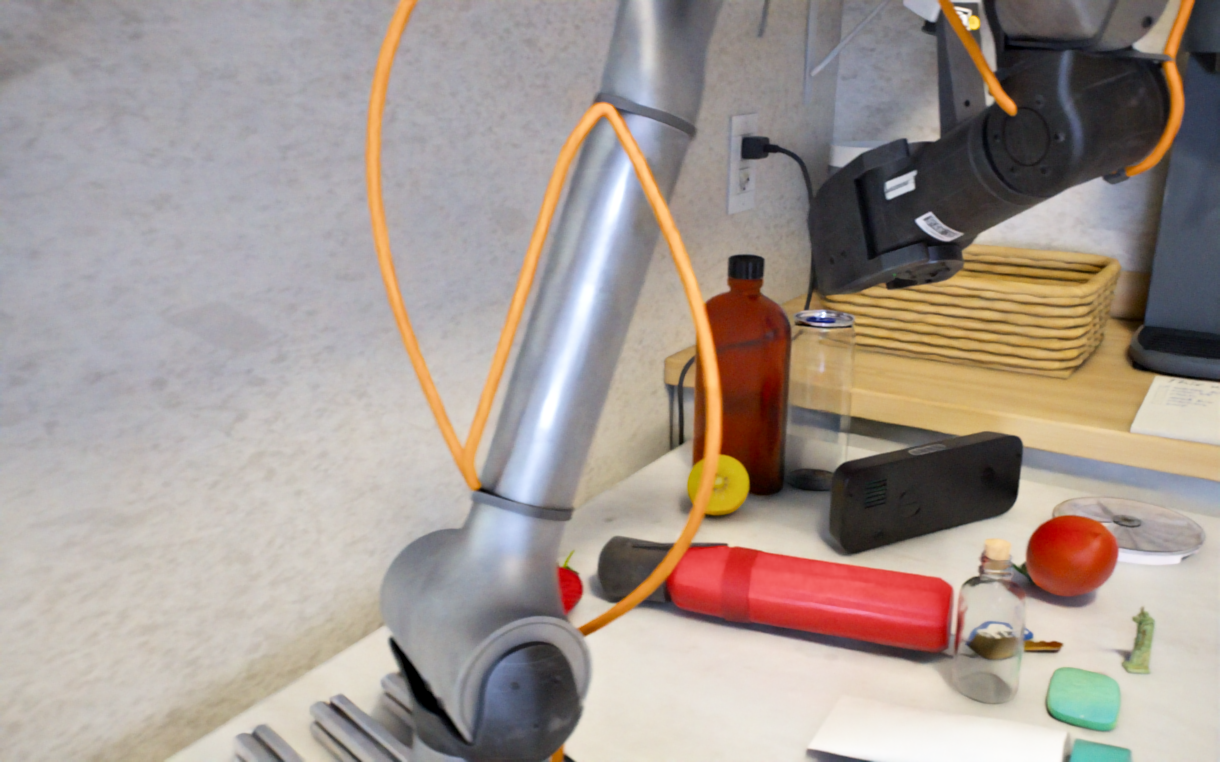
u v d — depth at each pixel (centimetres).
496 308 103.3
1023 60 62.8
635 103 50.0
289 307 82.5
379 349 91.1
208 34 73.7
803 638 81.2
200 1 72.9
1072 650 80.5
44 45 65.1
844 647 80.2
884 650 79.9
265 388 81.8
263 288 80.3
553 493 52.6
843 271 81.0
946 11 64.1
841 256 80.8
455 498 102.6
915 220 74.4
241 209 77.7
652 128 50.3
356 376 89.4
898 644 77.8
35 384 67.5
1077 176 62.5
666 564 50.2
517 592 51.6
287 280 82.0
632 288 52.0
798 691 74.8
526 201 104.7
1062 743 63.0
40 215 66.2
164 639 78.1
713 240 138.2
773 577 80.0
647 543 83.9
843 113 163.7
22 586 69.0
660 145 50.6
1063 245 153.2
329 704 70.1
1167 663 79.3
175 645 79.0
